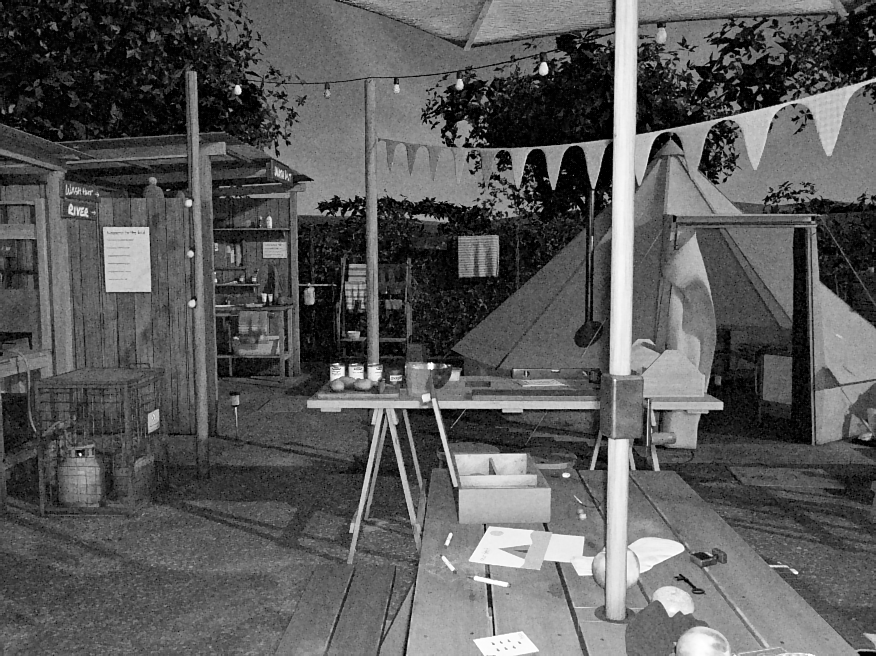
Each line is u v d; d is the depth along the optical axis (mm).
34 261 5644
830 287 9094
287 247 8518
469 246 10123
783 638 1201
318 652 1722
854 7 1803
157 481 4360
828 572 3175
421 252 10458
